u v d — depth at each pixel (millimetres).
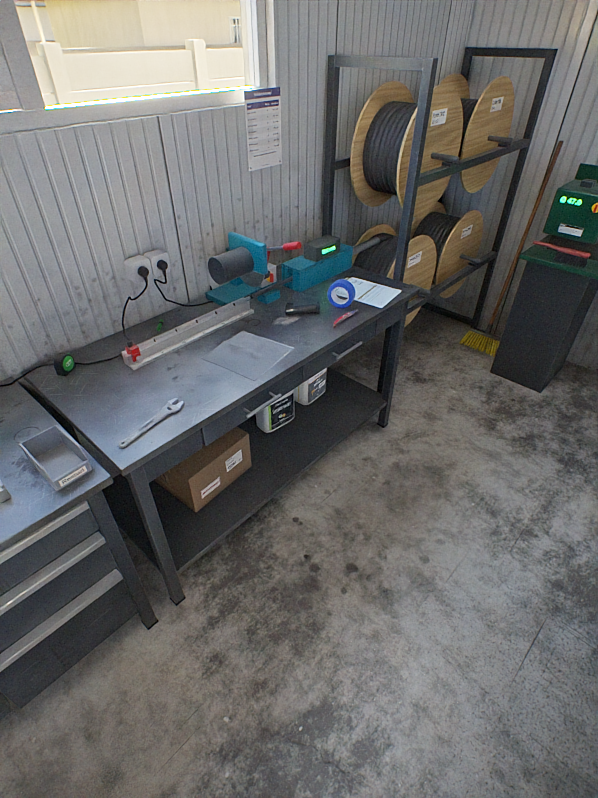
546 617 1833
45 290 1609
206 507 2018
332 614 1847
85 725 1556
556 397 2924
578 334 3111
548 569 1995
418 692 1628
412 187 2002
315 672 1681
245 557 2049
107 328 1852
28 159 1402
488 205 3119
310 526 2175
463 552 2062
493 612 1850
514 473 2427
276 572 1991
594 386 3012
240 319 1944
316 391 2558
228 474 2073
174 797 1409
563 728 1542
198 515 1985
